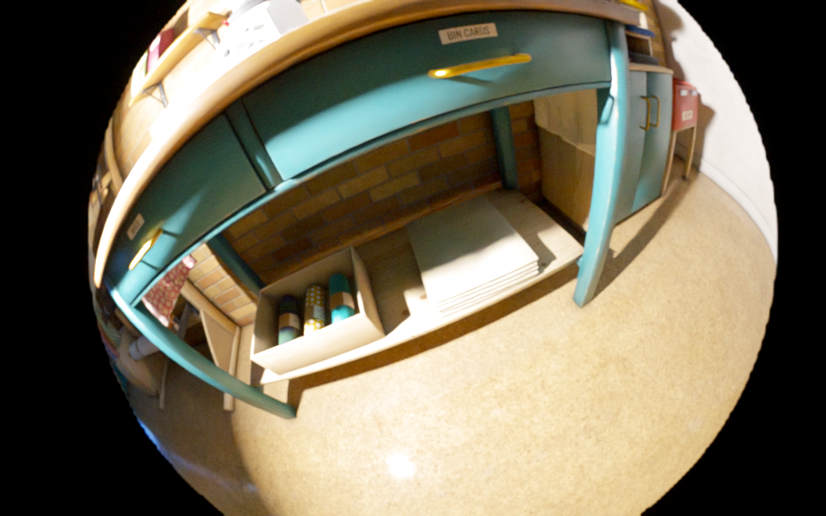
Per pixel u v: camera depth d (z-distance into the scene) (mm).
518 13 223
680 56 691
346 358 658
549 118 697
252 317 1141
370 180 936
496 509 393
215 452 556
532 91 306
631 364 581
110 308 395
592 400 558
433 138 909
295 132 250
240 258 867
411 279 817
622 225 989
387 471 551
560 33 248
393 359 857
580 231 1032
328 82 229
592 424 503
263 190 275
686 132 1046
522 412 610
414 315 714
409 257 893
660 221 921
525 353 748
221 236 778
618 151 407
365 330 634
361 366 862
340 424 697
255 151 247
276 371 630
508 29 237
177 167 203
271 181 276
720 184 875
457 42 238
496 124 852
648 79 532
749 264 477
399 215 1067
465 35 234
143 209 198
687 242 779
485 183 1098
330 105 246
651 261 806
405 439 629
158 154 156
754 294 368
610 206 501
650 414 429
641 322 662
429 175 998
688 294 631
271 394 819
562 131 672
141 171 149
